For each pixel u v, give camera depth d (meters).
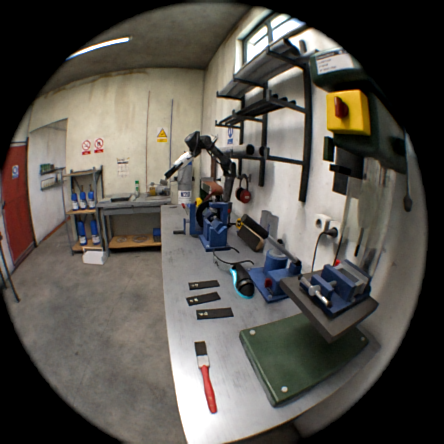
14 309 1.139
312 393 0.304
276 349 0.421
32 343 0.925
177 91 2.557
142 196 2.823
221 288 0.725
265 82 0.965
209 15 1.018
